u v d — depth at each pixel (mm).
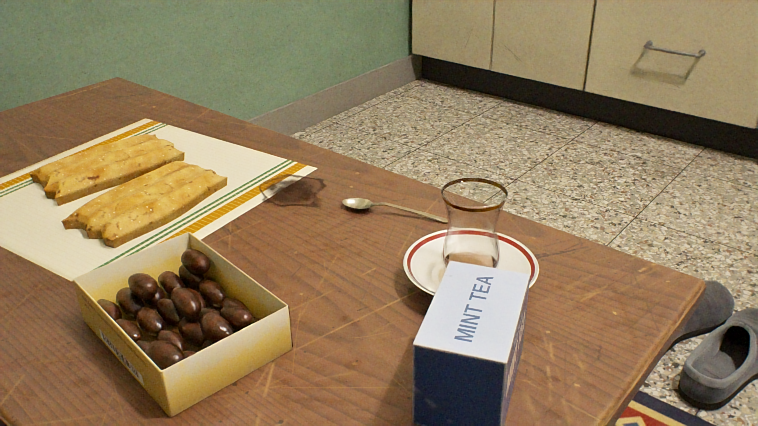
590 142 1922
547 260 654
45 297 618
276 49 1880
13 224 730
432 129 2021
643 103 1874
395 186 788
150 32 1575
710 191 1666
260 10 1798
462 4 2115
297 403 502
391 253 669
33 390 518
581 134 1970
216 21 1703
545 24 1967
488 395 448
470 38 2143
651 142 1914
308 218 730
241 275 575
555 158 1839
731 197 1638
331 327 575
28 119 986
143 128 948
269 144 895
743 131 1804
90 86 1102
